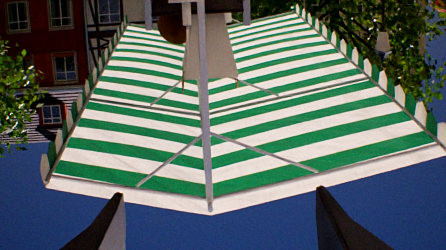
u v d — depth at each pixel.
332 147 3.258
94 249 0.190
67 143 3.295
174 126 3.960
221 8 2.741
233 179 3.188
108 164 3.183
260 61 5.216
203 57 2.733
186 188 3.105
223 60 2.863
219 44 2.855
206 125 2.829
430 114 3.092
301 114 3.834
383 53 14.625
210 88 4.871
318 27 5.831
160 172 3.221
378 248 0.183
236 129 3.864
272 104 4.166
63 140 3.299
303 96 4.173
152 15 2.702
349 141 3.276
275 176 3.104
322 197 0.220
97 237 0.196
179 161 3.411
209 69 2.860
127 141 3.527
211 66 2.860
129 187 2.910
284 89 4.410
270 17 7.035
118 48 5.759
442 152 2.889
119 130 3.676
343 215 0.205
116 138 3.539
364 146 3.177
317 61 4.875
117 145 3.441
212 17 2.841
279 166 3.199
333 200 0.216
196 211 2.884
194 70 2.854
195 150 3.628
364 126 3.416
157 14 2.702
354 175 2.903
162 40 6.460
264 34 6.227
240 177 3.190
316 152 3.248
